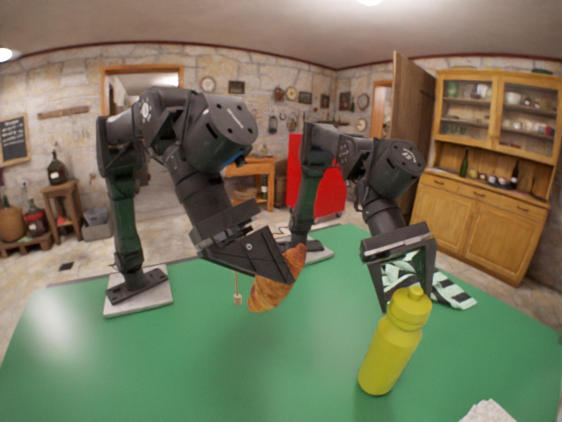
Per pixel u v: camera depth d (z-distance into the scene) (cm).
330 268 76.3
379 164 29.5
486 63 169.2
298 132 367.7
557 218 136.1
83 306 48.4
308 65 335.3
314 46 260.7
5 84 127.1
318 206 272.5
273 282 26.2
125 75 342.2
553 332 35.9
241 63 282.6
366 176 32.0
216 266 74.6
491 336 42.4
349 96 352.5
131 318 48.6
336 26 194.6
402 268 73.2
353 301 60.6
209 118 19.0
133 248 50.4
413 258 33.3
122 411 26.8
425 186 229.3
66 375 28.9
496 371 32.6
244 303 59.0
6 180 161.6
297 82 336.1
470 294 59.5
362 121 343.1
